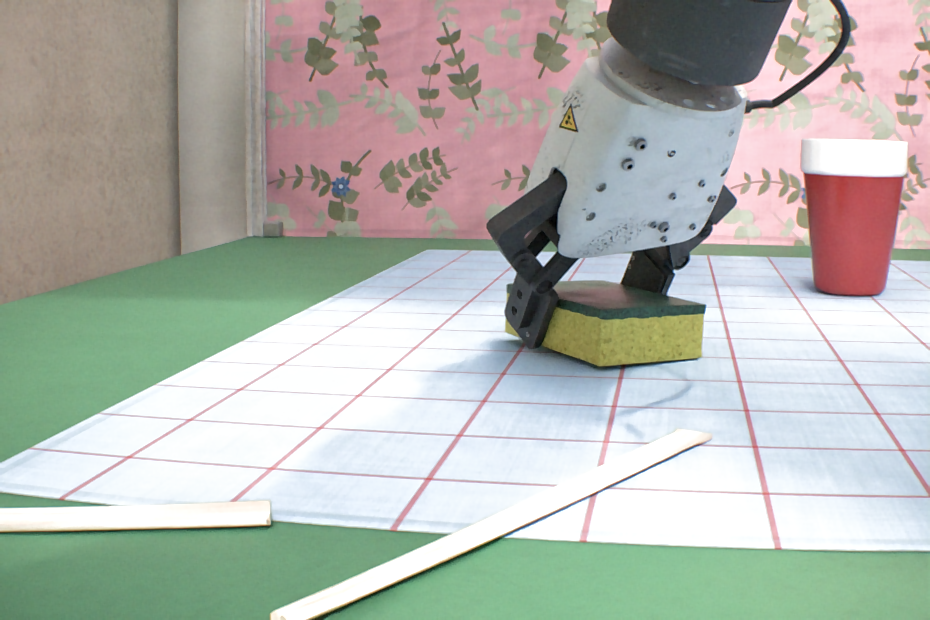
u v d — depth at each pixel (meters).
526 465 0.421
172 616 0.285
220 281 0.933
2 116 0.989
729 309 0.782
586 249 0.581
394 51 1.271
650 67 0.550
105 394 0.531
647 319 0.591
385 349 0.642
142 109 1.310
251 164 1.301
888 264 0.839
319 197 1.311
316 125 1.299
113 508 0.352
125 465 0.415
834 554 0.327
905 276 0.959
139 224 1.314
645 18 0.507
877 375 0.567
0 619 0.276
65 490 0.383
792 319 0.739
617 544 0.341
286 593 0.303
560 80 1.243
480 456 0.433
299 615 0.278
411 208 1.293
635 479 0.402
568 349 0.604
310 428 0.472
